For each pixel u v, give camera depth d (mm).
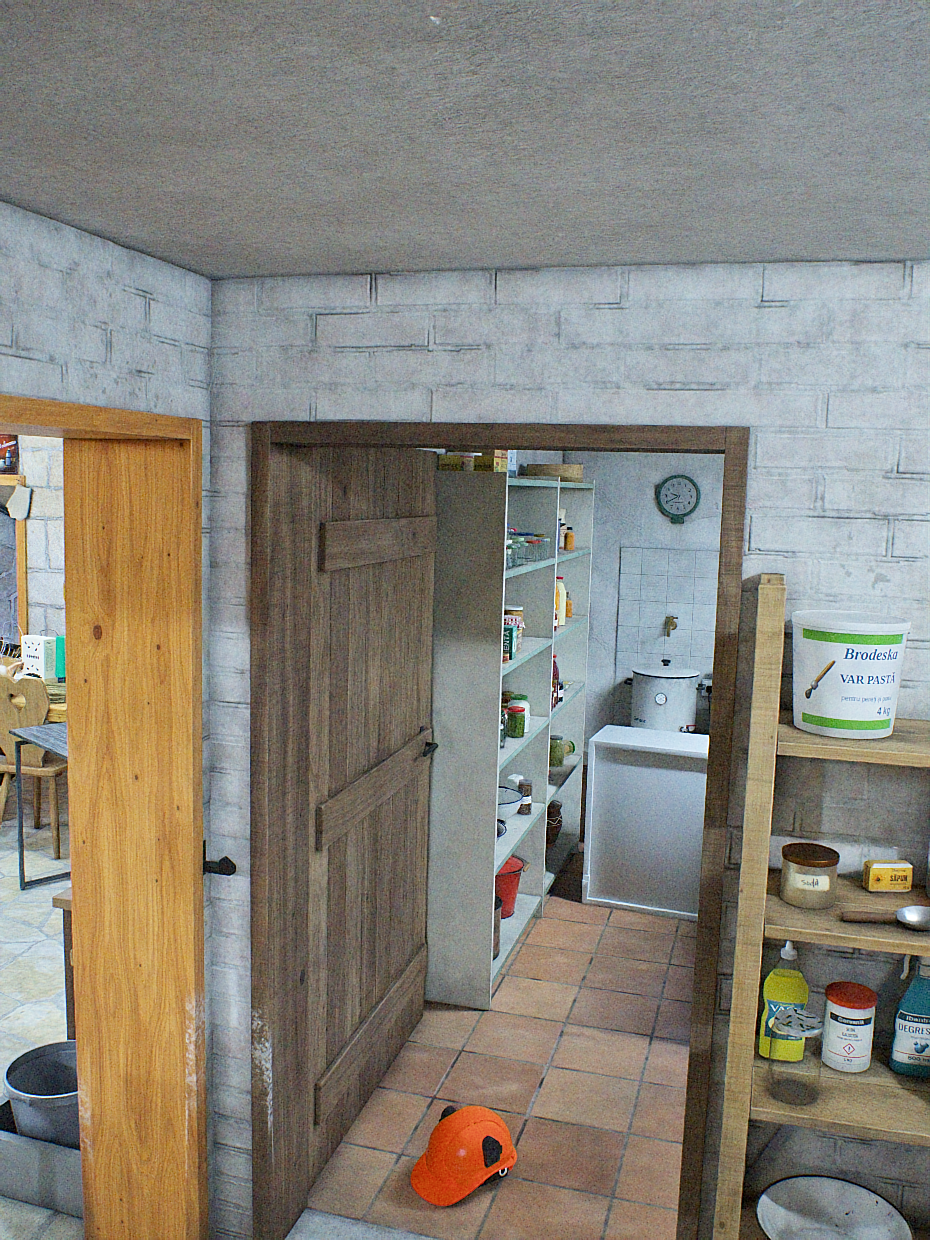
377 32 1009
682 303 2026
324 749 2712
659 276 2031
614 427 2072
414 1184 2815
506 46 1034
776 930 1800
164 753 2335
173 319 2158
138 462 2276
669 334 2038
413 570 3338
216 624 2378
